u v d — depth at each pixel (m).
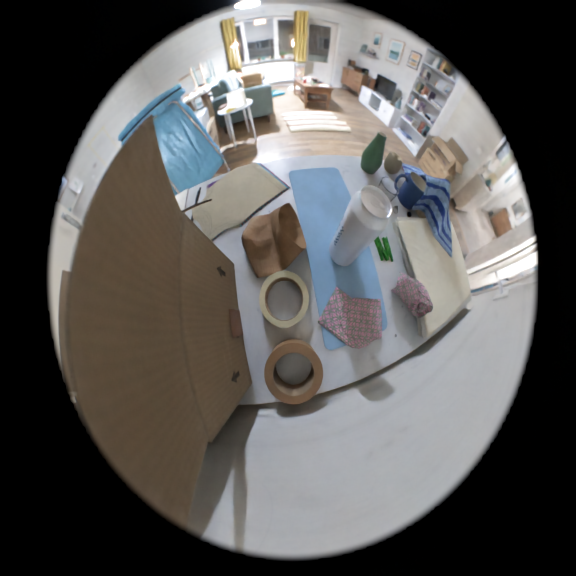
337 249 0.275
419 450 0.059
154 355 0.061
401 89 1.050
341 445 0.128
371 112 1.905
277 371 0.280
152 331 0.065
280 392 0.226
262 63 1.563
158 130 0.468
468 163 0.671
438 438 0.053
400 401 0.162
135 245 0.053
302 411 0.240
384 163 0.396
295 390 0.245
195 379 0.113
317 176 0.384
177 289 0.120
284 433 0.180
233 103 0.925
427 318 0.262
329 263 0.325
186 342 0.118
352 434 0.142
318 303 0.306
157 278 0.081
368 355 0.284
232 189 0.374
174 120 0.533
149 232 0.069
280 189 0.371
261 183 0.377
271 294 0.315
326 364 0.282
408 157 1.523
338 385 0.271
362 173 0.399
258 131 1.544
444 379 0.134
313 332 0.298
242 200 0.364
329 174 0.387
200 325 0.152
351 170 0.400
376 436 0.118
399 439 0.093
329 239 0.338
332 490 0.062
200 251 0.180
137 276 0.055
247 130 1.567
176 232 0.122
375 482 0.053
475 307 0.253
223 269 0.258
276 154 1.394
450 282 0.281
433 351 0.240
